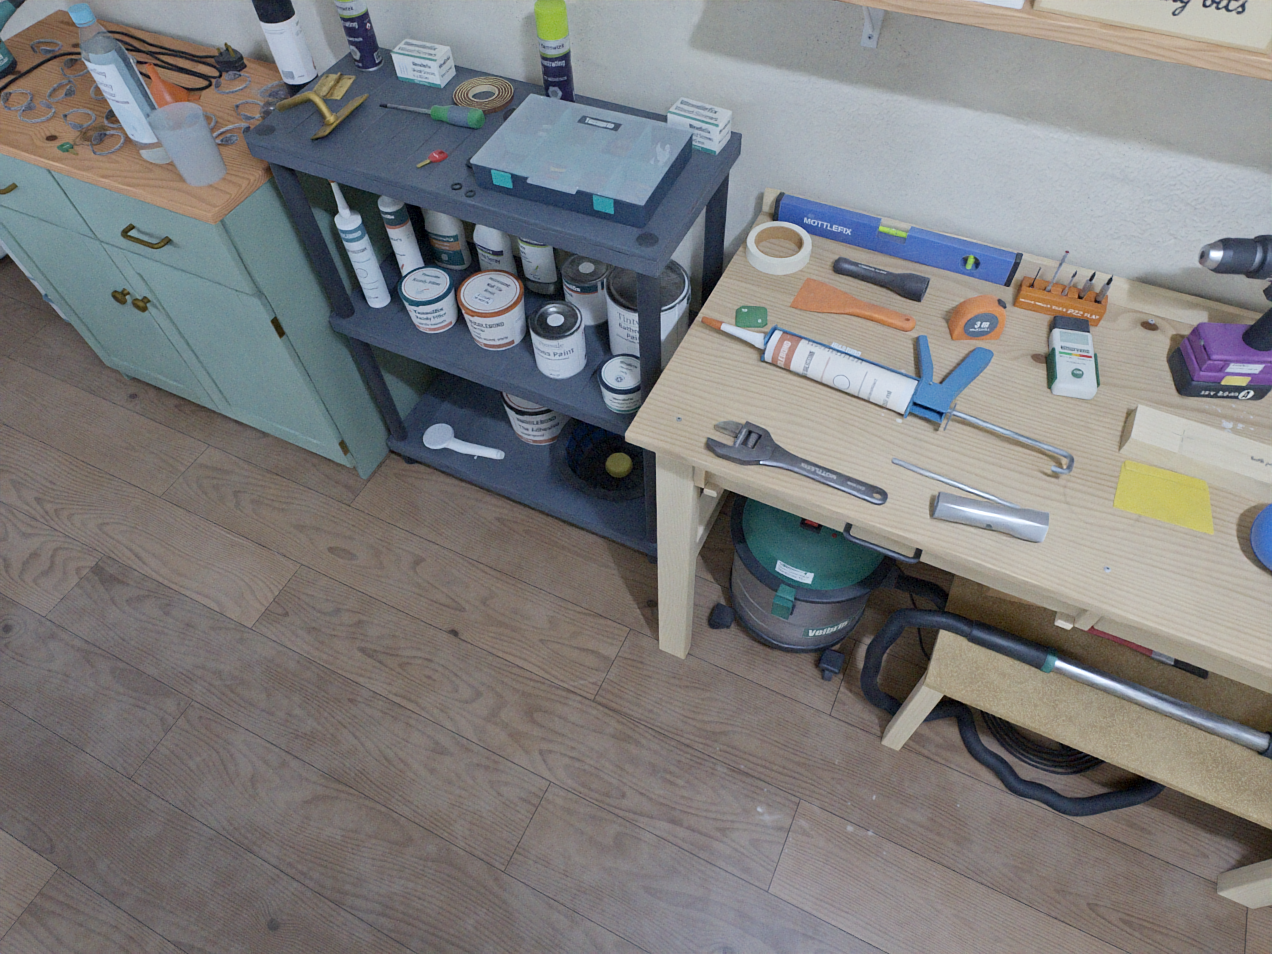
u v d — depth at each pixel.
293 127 1.377
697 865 1.570
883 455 1.103
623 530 1.891
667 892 1.545
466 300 1.573
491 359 1.628
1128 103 1.069
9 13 1.712
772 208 1.396
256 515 2.072
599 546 1.984
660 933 1.506
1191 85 1.022
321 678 1.814
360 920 1.535
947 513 1.019
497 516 2.044
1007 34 1.070
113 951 1.520
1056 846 1.567
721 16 1.221
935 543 1.023
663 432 1.139
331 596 1.931
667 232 1.186
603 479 1.969
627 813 1.628
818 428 1.134
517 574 1.948
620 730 1.724
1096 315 1.210
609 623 1.866
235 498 2.104
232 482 2.134
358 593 1.933
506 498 2.075
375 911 1.543
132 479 2.151
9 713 1.793
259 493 2.111
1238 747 1.312
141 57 1.729
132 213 1.540
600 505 1.933
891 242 1.313
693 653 1.818
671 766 1.678
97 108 1.619
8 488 2.148
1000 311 1.168
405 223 1.613
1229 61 0.809
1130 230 1.194
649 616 1.873
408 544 2.006
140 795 1.682
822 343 1.153
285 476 2.139
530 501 1.964
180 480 2.144
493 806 1.645
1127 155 1.118
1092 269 1.266
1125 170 1.133
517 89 1.421
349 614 1.903
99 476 2.161
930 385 1.121
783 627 1.670
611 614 1.879
